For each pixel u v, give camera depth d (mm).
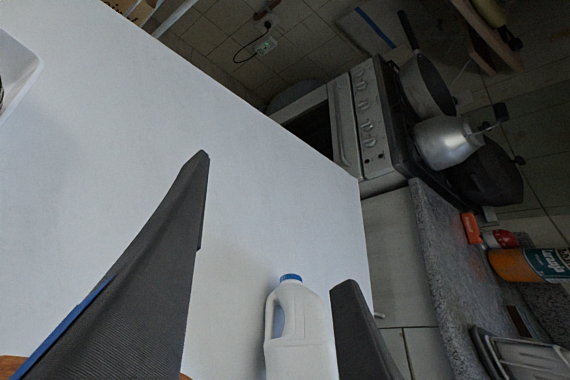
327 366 580
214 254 702
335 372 582
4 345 453
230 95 902
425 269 1097
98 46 705
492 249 1404
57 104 610
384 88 1379
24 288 489
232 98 903
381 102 1369
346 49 2109
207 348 624
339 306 141
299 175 964
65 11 686
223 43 2202
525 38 1721
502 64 1724
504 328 1170
